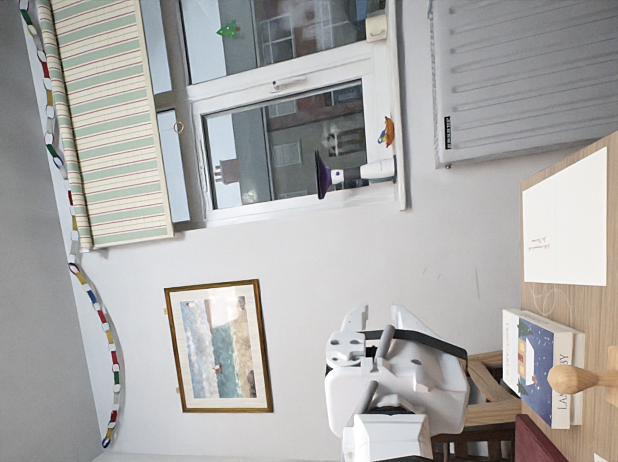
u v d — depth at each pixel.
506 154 1.074
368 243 1.291
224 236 1.420
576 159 0.417
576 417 0.444
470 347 1.266
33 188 1.477
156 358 1.591
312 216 1.324
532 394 0.499
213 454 1.602
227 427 1.562
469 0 1.011
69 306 1.613
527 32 1.000
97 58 1.354
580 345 0.427
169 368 1.584
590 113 0.987
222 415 1.558
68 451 1.558
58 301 1.558
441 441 0.786
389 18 1.135
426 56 1.153
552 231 0.481
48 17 1.343
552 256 0.486
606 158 0.364
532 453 0.554
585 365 0.428
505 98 1.038
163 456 1.648
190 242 1.459
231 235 1.412
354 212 1.285
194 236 1.451
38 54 1.485
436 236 1.233
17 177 1.413
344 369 0.158
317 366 1.415
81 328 1.664
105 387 1.687
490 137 1.058
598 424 0.410
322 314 1.376
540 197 0.508
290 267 1.376
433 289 1.264
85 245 1.456
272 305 1.419
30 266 1.442
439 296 1.263
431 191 1.214
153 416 1.648
